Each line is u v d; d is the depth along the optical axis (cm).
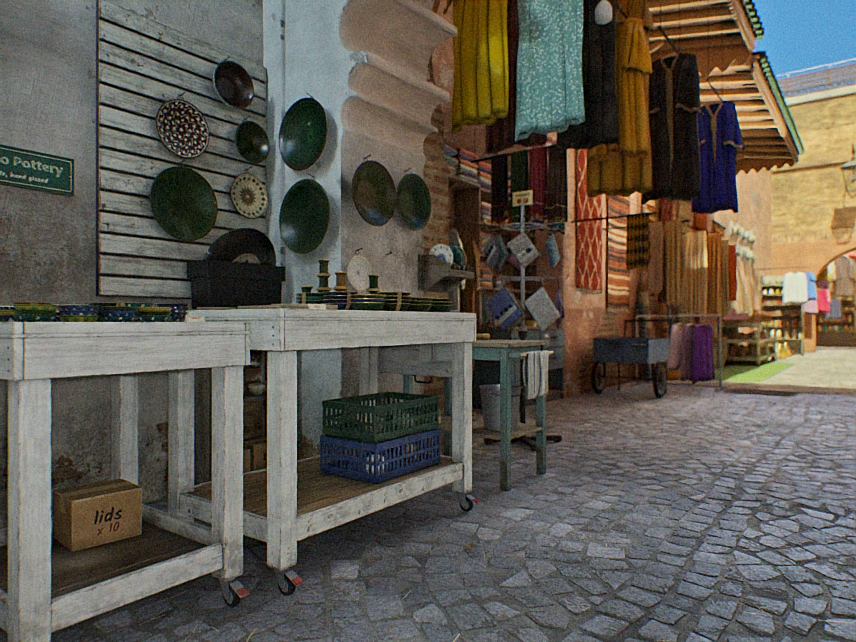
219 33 302.6
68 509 177.6
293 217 309.1
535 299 380.9
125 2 264.9
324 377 299.7
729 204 554.0
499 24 381.4
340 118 294.1
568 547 217.9
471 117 393.5
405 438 235.9
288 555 179.1
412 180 331.2
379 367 298.5
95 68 254.9
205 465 267.7
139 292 264.8
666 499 276.9
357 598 177.8
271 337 177.1
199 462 270.5
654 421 494.6
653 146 489.1
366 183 305.8
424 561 205.6
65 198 245.1
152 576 153.1
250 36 317.4
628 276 810.1
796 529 236.5
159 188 269.1
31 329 129.4
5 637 155.7
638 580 190.0
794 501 273.7
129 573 149.4
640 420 500.9
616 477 315.9
